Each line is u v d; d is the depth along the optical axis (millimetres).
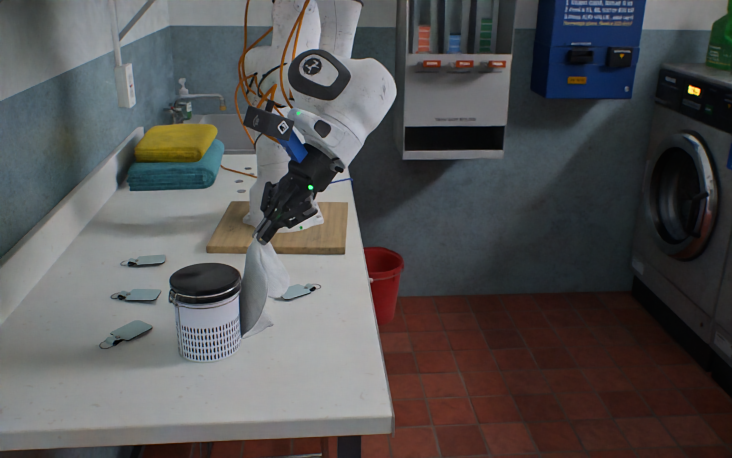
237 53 2746
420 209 3056
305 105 1166
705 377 2613
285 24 1397
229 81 2783
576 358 2726
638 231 3109
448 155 2643
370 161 2956
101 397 975
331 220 1607
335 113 1114
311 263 1420
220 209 1720
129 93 1956
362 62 1146
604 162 3052
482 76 2545
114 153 1857
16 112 1284
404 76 2533
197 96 2461
